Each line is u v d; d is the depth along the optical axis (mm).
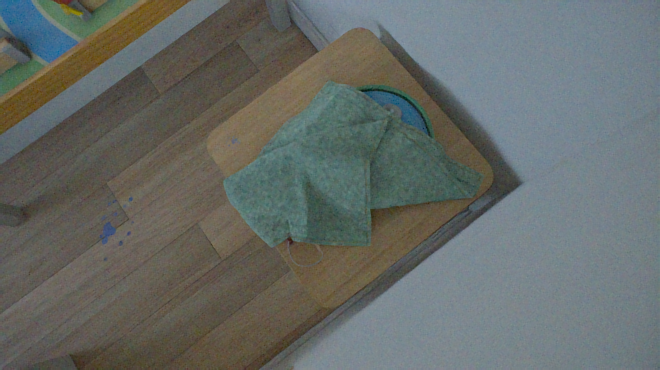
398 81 922
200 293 1364
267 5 1419
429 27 797
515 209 550
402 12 848
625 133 475
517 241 344
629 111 526
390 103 879
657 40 440
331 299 842
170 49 1549
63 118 1218
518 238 353
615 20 464
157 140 1482
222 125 934
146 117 1503
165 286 1378
